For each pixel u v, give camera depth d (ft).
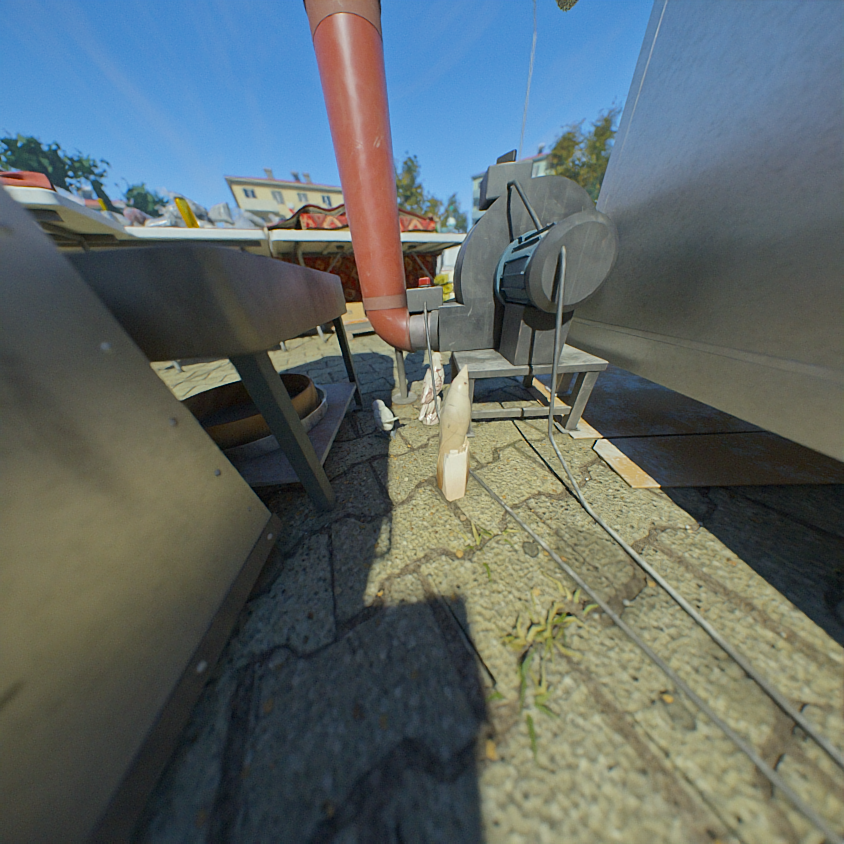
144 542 0.570
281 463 1.293
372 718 0.682
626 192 1.408
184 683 0.615
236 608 0.804
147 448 0.599
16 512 0.395
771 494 1.220
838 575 0.899
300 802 0.577
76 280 0.501
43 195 2.408
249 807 0.577
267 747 0.653
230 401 1.915
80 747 0.435
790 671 0.698
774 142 0.808
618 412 2.008
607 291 1.591
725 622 0.804
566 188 1.393
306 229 4.770
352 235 1.697
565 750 0.612
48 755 0.400
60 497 0.445
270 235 4.585
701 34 1.002
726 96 0.929
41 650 0.405
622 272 1.462
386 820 0.551
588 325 1.797
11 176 2.355
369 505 1.369
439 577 0.999
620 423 1.862
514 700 0.695
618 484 1.357
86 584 0.466
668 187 1.165
